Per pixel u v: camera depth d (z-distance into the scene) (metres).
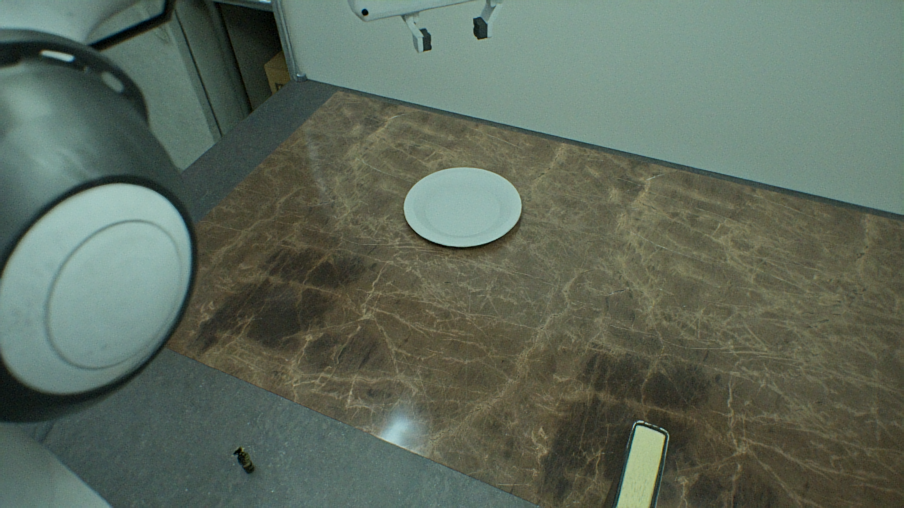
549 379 0.927
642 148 1.290
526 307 1.025
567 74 1.245
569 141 1.344
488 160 1.304
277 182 1.273
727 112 1.159
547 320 1.005
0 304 0.159
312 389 0.928
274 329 1.008
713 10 1.047
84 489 0.309
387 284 1.069
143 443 0.876
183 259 0.211
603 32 1.154
